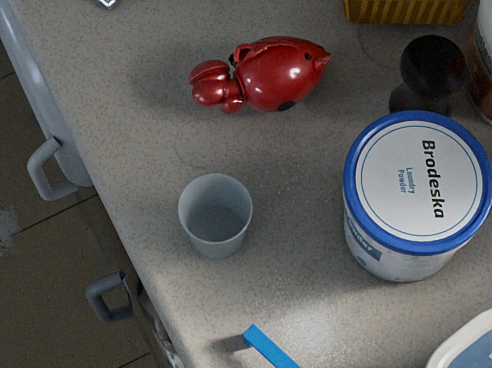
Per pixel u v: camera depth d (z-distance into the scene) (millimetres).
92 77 951
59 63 956
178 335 863
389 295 875
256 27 970
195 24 971
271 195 908
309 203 905
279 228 897
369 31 969
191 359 856
